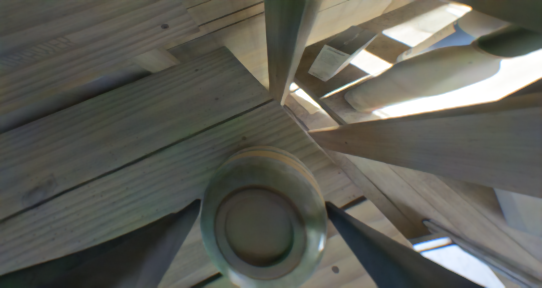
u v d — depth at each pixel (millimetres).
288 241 85
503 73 316
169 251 75
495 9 81
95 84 283
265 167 110
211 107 217
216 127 202
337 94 337
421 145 154
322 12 377
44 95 259
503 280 599
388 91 218
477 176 127
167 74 255
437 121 124
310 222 88
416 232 688
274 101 209
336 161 854
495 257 484
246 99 216
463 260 547
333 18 423
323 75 338
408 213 720
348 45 255
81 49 166
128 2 145
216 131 199
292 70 321
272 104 207
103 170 193
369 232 73
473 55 152
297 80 374
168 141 201
